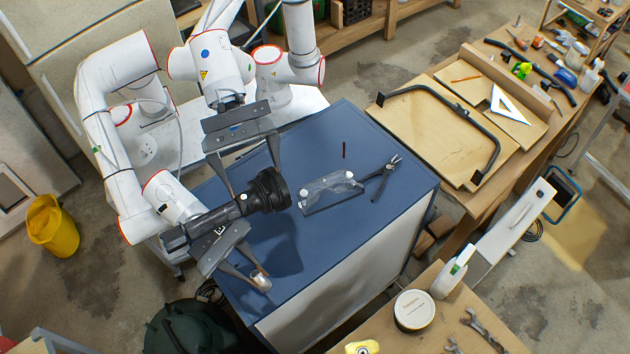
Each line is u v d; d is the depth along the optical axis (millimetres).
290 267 1019
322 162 1206
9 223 2060
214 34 686
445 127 1448
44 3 1147
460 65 1654
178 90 1903
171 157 1376
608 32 2319
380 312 1104
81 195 2292
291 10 1078
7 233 2090
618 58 2931
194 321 1316
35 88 1956
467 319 1071
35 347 954
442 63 1709
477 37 3029
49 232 1822
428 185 1142
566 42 2187
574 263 1879
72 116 1564
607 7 1919
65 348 1087
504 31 1867
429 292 1129
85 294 1909
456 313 1085
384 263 1451
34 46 1226
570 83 1599
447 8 3291
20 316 1816
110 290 1926
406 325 1001
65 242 1954
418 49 2931
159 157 1379
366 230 1070
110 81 851
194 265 2006
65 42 1326
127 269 1997
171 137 1431
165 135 1439
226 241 784
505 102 1505
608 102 2542
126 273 1984
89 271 1990
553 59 1714
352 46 2970
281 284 994
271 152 732
